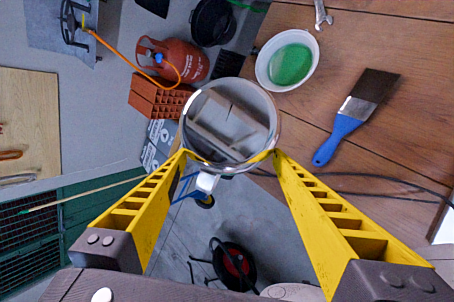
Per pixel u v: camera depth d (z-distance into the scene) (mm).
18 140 1136
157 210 107
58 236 1905
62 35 944
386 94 344
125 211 92
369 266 58
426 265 57
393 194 358
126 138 1741
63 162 1442
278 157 146
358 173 385
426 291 50
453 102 296
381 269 57
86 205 1951
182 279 2282
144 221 91
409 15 312
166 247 2421
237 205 1548
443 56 295
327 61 395
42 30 945
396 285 52
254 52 480
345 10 369
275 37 407
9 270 2901
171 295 50
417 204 339
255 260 1511
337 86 390
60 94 1165
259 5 1188
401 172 346
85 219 2066
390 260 66
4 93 972
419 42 309
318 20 390
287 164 129
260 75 451
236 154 143
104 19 1099
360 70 363
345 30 368
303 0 407
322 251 78
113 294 52
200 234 1923
